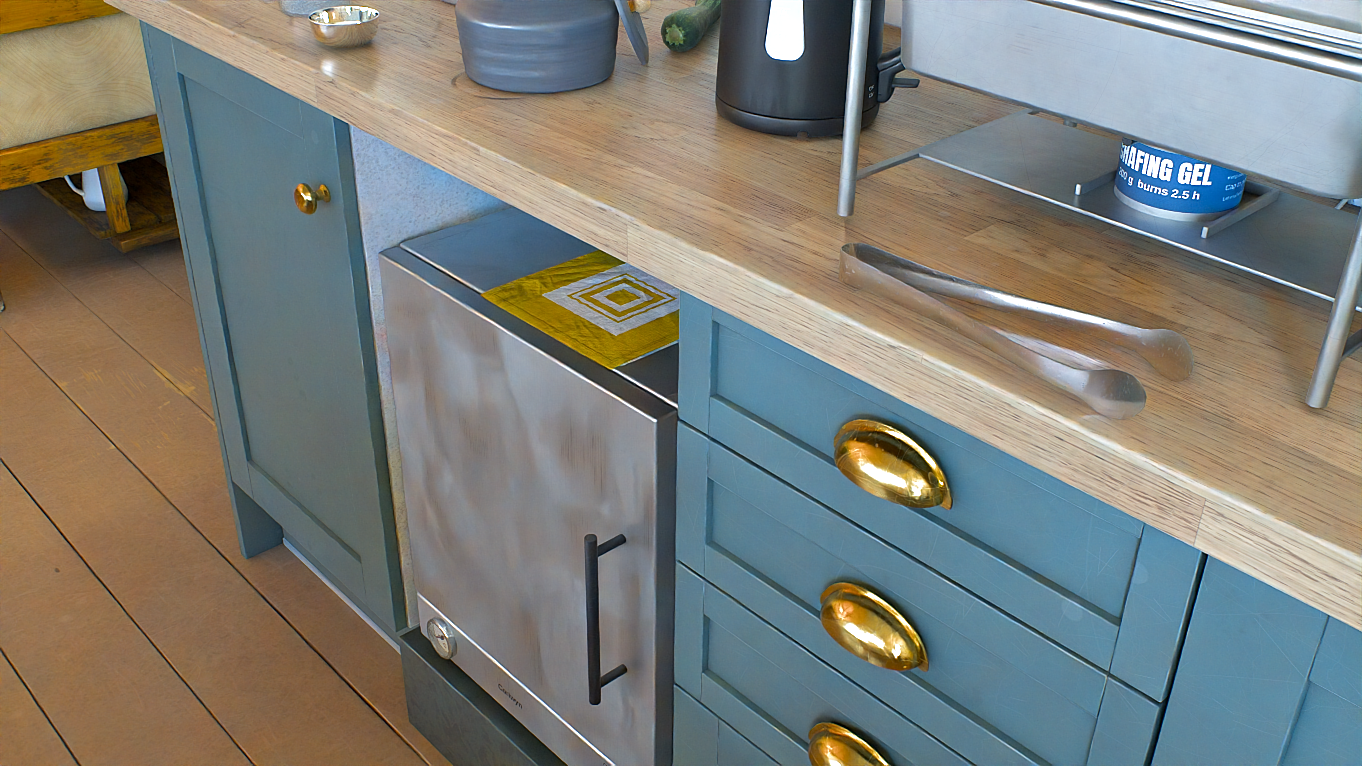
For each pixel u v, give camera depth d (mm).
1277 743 748
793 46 1072
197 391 2497
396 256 1394
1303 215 901
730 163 1062
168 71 1634
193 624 1930
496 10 1176
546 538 1336
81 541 2095
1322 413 744
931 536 903
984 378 772
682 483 1103
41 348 2630
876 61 1113
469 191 1504
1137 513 718
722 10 1114
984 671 920
